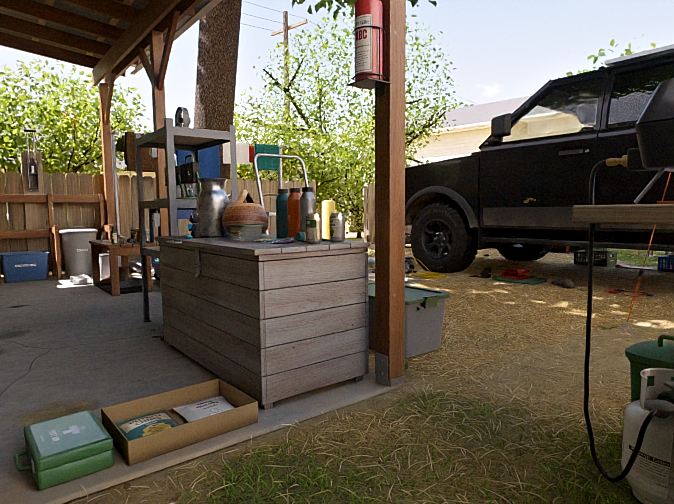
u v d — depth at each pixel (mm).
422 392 1827
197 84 6886
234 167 2786
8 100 7069
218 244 1871
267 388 1697
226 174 7243
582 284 4475
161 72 3920
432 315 2359
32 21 4831
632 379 1400
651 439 1099
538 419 1636
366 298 1967
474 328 2882
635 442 1137
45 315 3330
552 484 1210
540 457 1382
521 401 1788
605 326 2889
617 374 2064
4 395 1881
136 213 6100
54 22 4415
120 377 2072
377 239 1925
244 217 2230
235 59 6918
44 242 5449
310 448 1449
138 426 1504
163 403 1703
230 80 6916
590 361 2242
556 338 2639
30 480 1283
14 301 3865
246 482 1273
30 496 1211
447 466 1322
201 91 6841
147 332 2837
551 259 6486
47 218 5492
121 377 2072
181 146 3195
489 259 6723
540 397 1826
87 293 4211
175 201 2584
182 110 2972
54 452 1265
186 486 1259
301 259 1750
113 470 1329
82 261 5263
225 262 1856
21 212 5329
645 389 1146
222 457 1376
